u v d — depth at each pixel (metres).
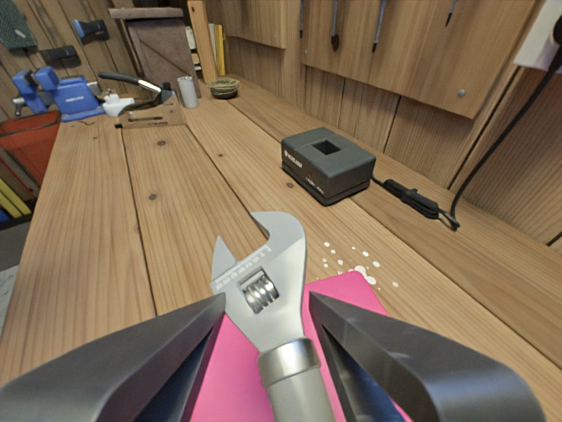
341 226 0.349
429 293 0.269
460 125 0.355
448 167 0.394
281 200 0.396
